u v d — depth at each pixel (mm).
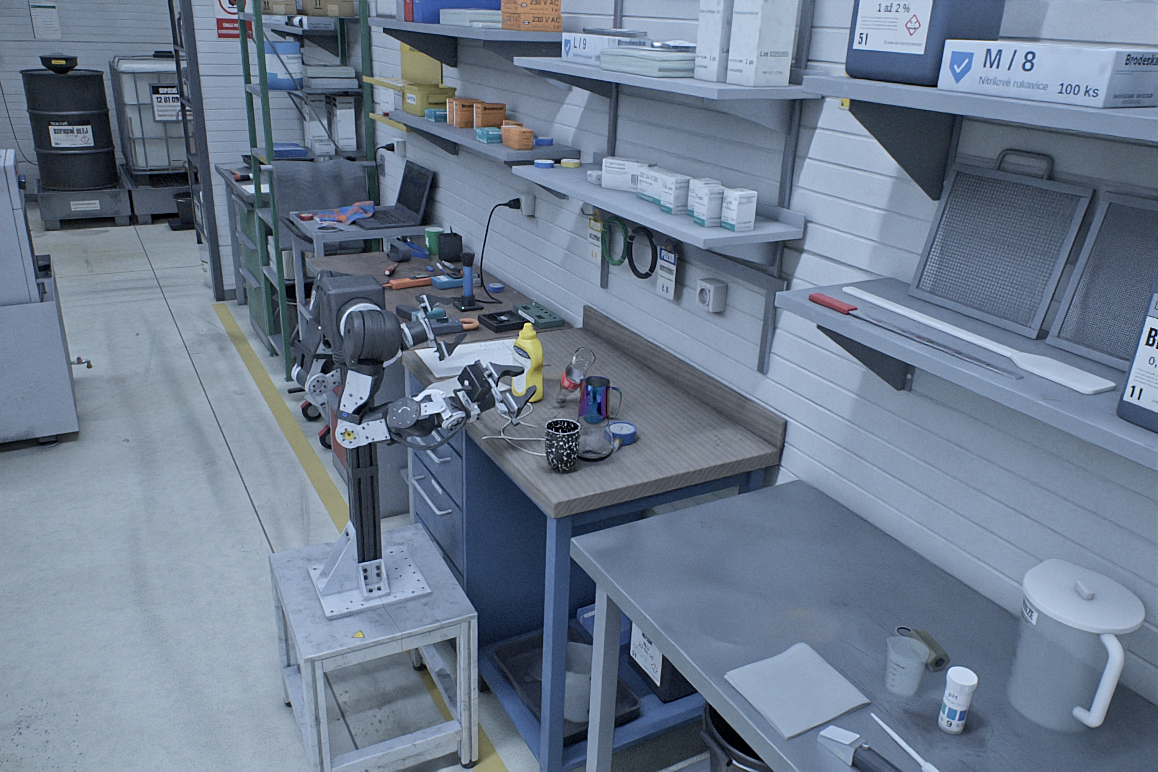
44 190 7695
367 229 3683
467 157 3458
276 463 3823
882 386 1798
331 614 2127
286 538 3299
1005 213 1475
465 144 2836
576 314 2883
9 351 3639
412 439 2655
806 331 1965
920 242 1664
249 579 3060
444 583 2275
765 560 1726
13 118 7928
